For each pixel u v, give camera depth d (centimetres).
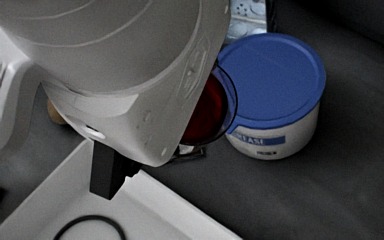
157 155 34.3
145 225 74.6
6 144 25.6
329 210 72.7
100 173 35.7
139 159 34.3
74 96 28.5
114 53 23.4
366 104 79.1
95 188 36.5
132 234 74.2
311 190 74.2
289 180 75.3
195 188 76.6
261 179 75.9
